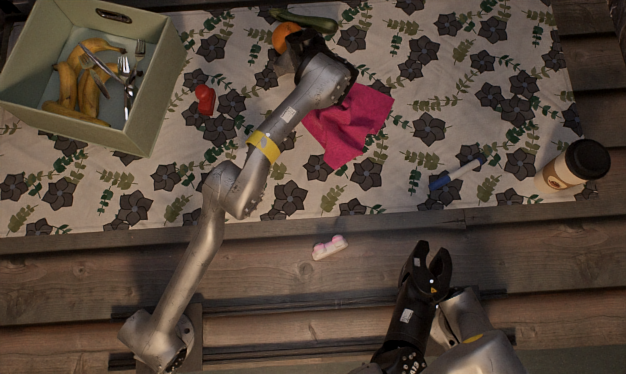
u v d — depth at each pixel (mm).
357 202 1003
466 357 458
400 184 1012
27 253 989
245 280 963
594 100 1058
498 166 1018
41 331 943
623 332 919
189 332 898
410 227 986
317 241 982
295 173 1024
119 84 1080
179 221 1000
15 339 940
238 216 649
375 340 925
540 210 990
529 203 994
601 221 981
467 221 987
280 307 930
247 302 950
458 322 748
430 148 1034
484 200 998
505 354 454
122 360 905
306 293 953
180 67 1089
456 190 1005
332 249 933
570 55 1092
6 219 1009
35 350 933
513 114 1052
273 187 1016
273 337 930
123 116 1057
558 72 1079
